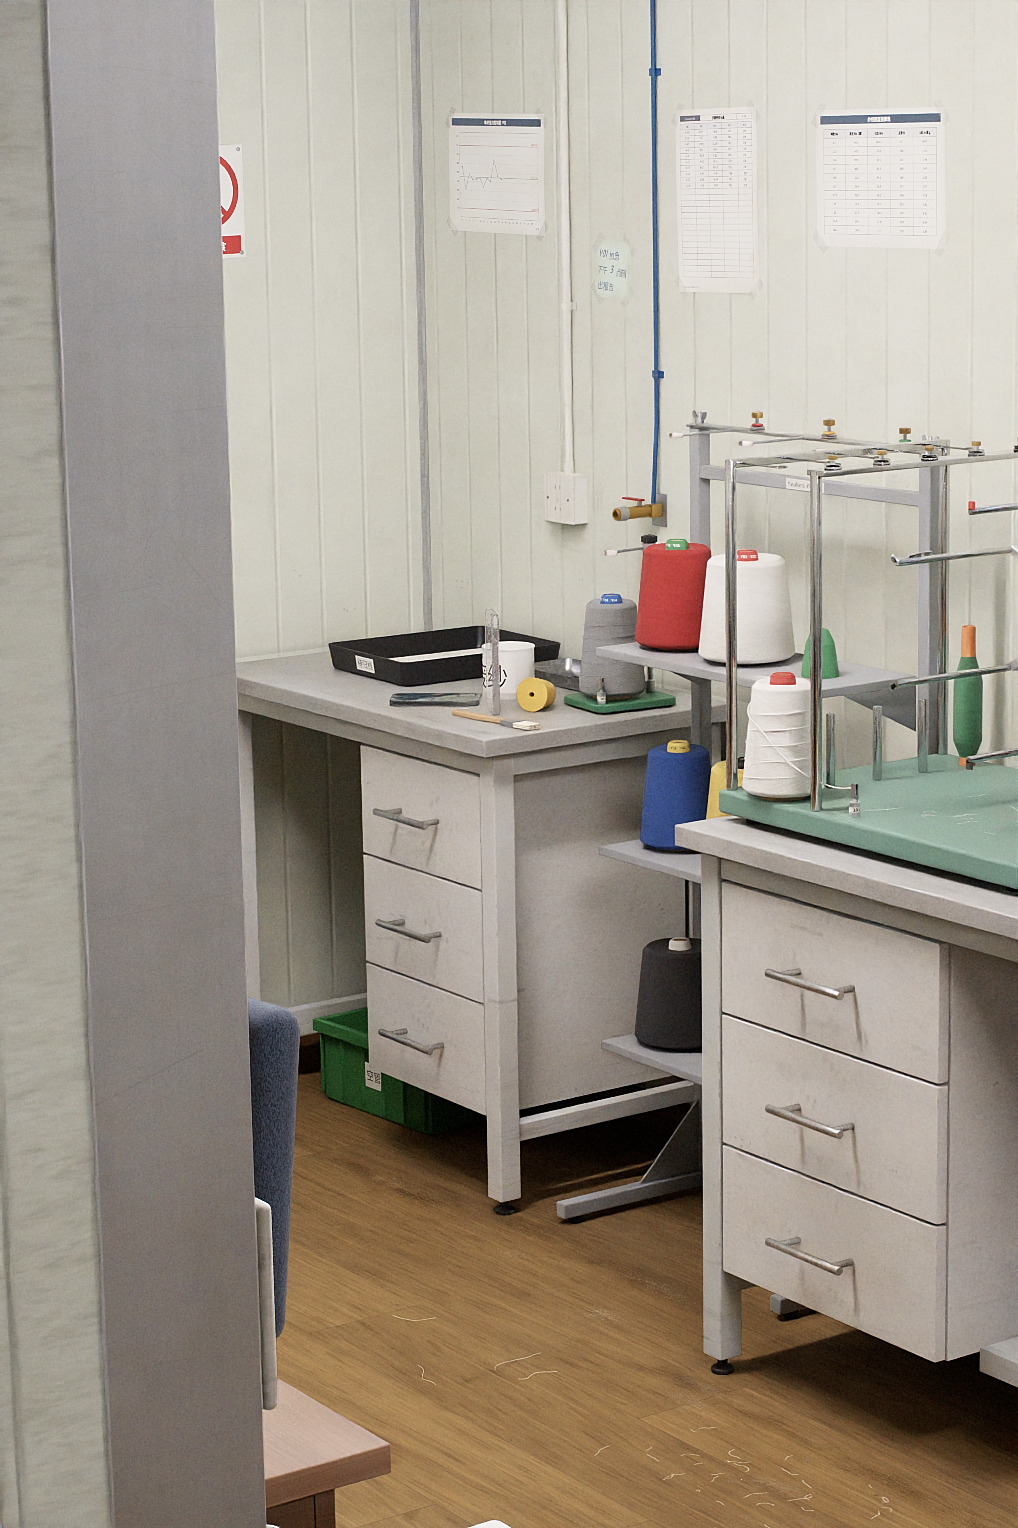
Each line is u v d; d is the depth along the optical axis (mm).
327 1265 5200
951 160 4925
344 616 6151
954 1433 4496
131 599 1173
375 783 5562
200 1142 1224
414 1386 4700
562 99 5679
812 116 5171
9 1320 1194
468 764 5325
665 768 5188
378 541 6169
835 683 4853
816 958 4414
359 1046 5968
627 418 5667
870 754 5253
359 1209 5461
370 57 6000
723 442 5460
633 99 5540
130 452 1164
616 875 5488
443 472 6155
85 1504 1223
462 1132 5861
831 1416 4563
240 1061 1228
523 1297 5044
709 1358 4784
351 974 6282
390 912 5575
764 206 5296
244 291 5925
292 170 5943
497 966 5325
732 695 4555
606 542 5763
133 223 1150
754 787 4499
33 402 1142
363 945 6288
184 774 1196
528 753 5300
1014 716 4968
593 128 5641
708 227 5418
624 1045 5307
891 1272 4367
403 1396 4665
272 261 5949
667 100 5465
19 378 1138
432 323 6123
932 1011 4233
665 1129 5826
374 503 6151
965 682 4683
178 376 1170
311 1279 5139
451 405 6105
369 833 5599
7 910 1167
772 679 4497
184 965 1208
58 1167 1194
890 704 4888
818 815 4420
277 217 5941
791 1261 4542
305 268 5990
